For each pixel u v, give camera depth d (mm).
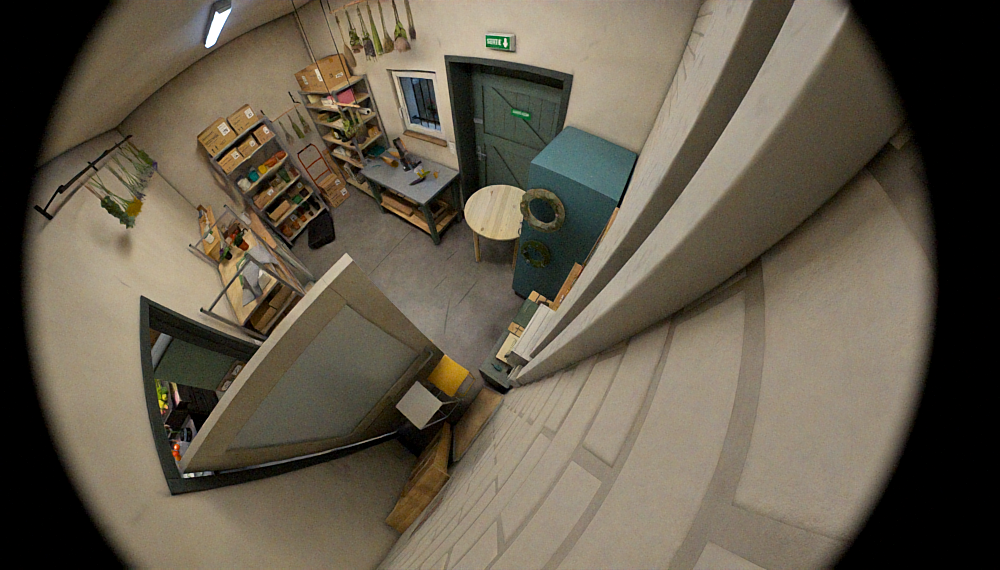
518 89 1715
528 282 2395
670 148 174
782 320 51
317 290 601
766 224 63
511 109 1917
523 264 2191
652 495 66
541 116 1829
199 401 1783
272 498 533
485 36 1221
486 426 1318
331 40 1884
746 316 74
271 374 548
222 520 301
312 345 681
